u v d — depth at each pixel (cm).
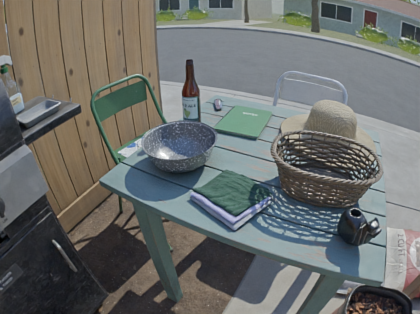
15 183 47.1
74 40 106.8
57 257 64.9
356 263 41.4
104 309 94.4
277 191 60.3
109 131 152.2
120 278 111.3
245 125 85.9
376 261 40.9
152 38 162.4
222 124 86.5
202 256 126.9
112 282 108.5
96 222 142.6
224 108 100.7
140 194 59.2
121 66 145.6
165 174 65.8
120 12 128.0
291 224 51.5
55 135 114.8
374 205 54.4
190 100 80.8
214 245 133.0
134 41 148.2
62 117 63.9
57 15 90.6
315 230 49.6
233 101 106.9
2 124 44.4
